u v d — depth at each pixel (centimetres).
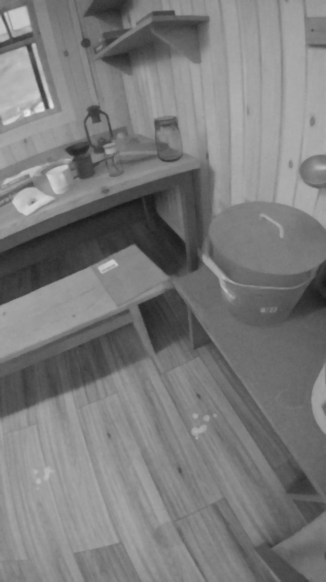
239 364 62.3
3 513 66.0
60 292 95.5
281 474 70.4
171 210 179.6
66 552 55.9
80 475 80.4
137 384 108.3
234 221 63.0
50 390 110.3
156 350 119.9
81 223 177.1
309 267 48.2
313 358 58.9
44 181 109.1
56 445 90.3
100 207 96.2
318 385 46.9
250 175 85.1
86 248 191.4
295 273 47.9
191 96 93.9
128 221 192.7
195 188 130.5
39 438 92.8
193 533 60.4
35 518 66.0
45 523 64.7
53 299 93.2
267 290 54.4
